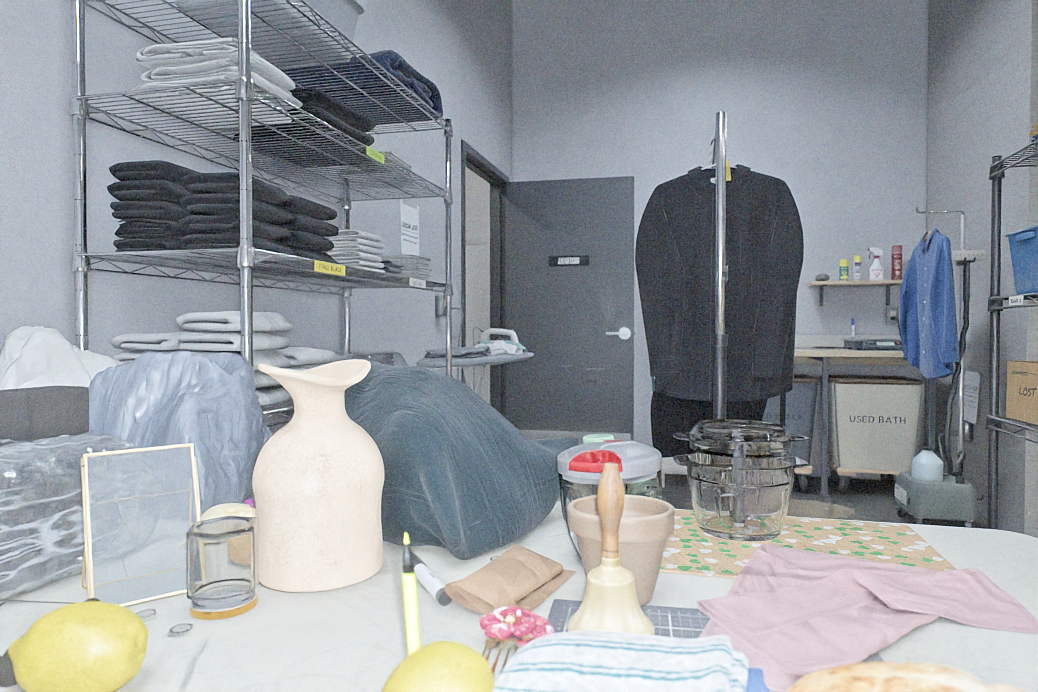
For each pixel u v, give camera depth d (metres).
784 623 0.642
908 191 4.464
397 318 3.164
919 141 4.443
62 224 1.484
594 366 4.821
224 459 1.046
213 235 1.461
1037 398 1.710
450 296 2.548
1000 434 3.358
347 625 0.652
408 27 3.272
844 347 4.483
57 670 0.492
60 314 1.480
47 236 1.449
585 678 0.459
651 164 4.872
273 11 1.631
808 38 4.599
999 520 3.365
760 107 4.682
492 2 4.629
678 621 0.654
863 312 4.544
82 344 1.498
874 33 4.498
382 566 0.814
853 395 4.062
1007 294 3.289
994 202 1.897
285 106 1.683
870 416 4.047
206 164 1.921
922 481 3.397
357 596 0.723
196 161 1.882
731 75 4.726
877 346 4.007
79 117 1.489
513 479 0.924
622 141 4.920
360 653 0.595
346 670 0.566
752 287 2.189
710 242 2.204
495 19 4.700
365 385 1.008
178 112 1.597
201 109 1.566
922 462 3.441
